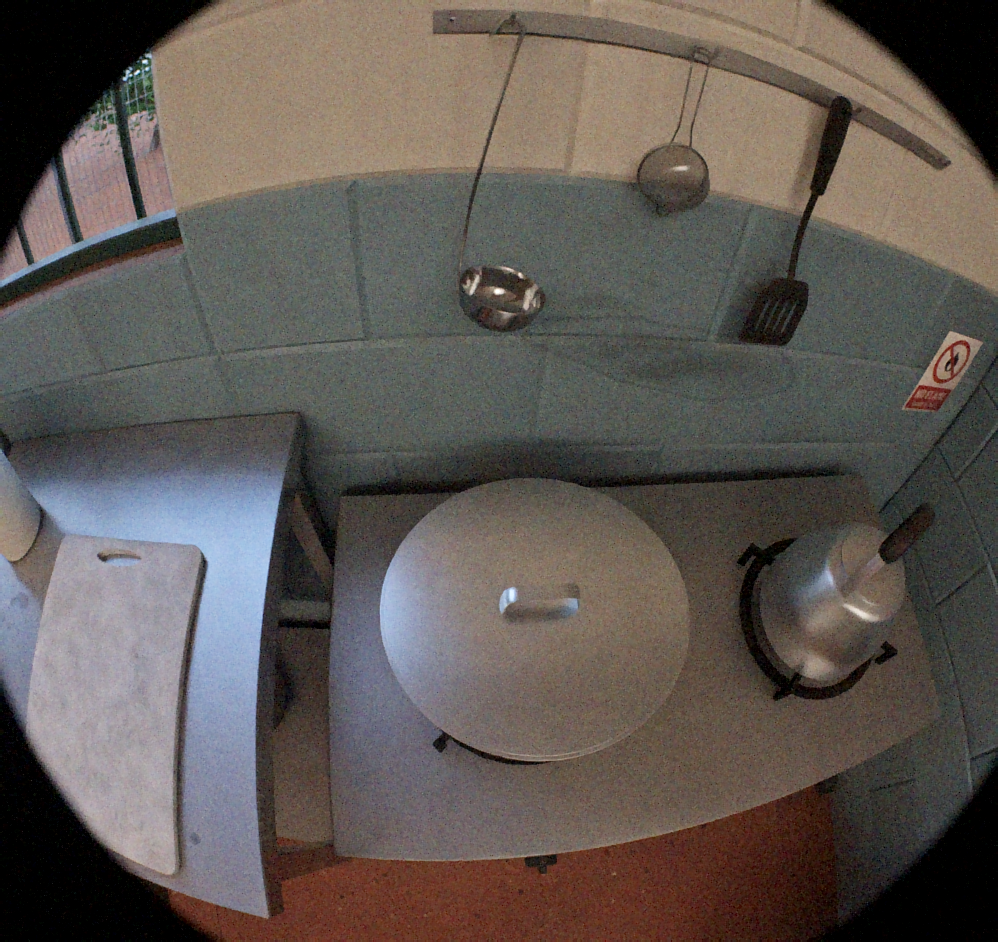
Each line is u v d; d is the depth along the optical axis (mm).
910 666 572
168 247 431
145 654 396
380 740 508
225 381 571
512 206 444
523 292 509
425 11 272
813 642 492
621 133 385
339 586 620
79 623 396
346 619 594
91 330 452
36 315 400
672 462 796
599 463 780
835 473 879
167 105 276
